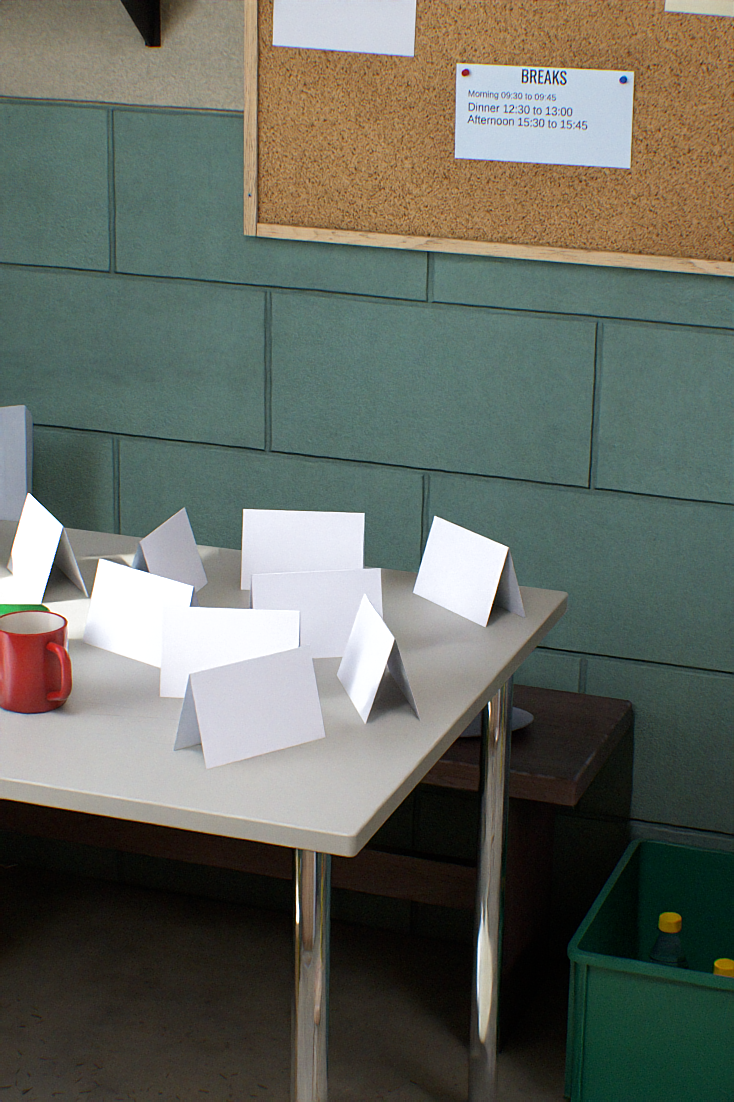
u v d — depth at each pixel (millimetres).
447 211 3409
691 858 3540
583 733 3392
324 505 3622
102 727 2608
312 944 2466
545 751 3327
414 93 3376
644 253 3330
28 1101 3289
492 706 3055
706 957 3574
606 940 3403
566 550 3511
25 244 3667
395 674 2731
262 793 2447
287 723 2564
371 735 2600
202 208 3553
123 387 3679
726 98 3233
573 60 3288
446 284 3458
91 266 3640
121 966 3666
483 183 3379
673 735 3536
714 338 3349
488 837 3109
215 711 2512
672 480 3427
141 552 2949
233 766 2512
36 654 2617
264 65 3439
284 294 3547
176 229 3576
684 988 3182
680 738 3534
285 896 3838
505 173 3365
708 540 3434
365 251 3486
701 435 3394
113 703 2675
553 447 3473
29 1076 3352
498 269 3426
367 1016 3532
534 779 3253
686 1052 3210
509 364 3460
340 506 3613
